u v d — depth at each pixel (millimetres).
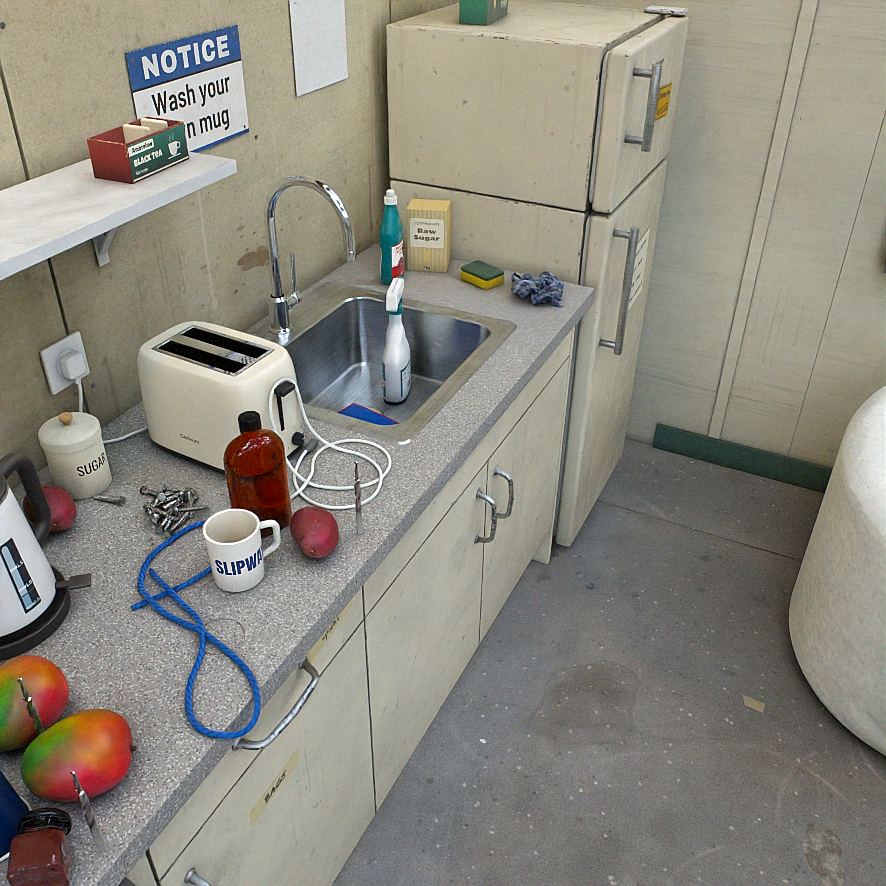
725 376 2904
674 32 2149
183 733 1067
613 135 1958
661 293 2862
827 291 2619
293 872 1490
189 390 1425
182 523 1393
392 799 2000
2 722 997
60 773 943
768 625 2454
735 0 2336
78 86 1373
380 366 2148
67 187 1303
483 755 2099
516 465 2064
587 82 1924
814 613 2169
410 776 2050
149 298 1644
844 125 2372
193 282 1744
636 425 3165
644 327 2952
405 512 1421
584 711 2207
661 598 2539
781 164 2491
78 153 1408
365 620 1486
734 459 3041
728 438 3023
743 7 2336
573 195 2073
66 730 967
